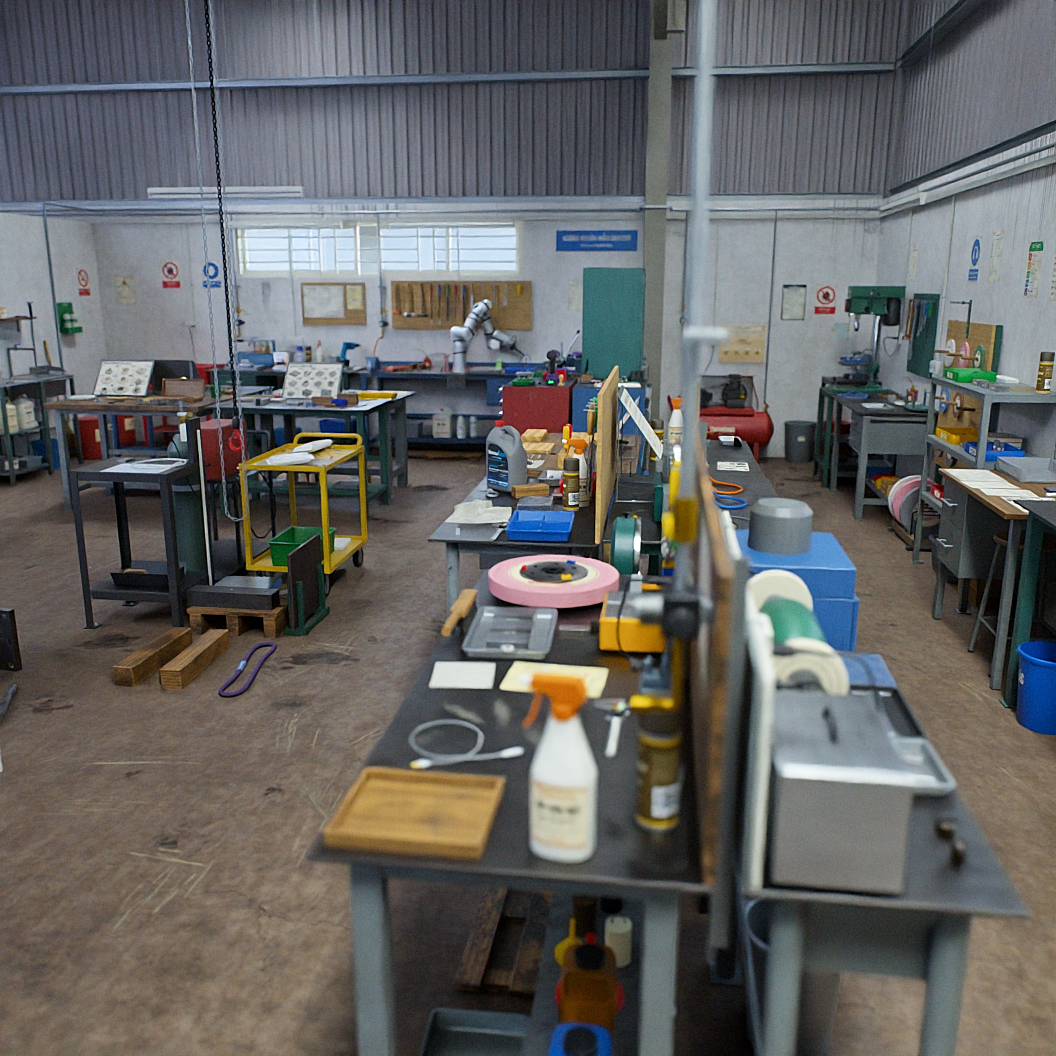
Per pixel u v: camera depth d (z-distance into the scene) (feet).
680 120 30.188
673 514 4.180
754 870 4.398
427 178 31.599
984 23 21.893
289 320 32.867
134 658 13.733
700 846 4.702
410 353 32.578
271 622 15.282
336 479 27.941
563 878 4.513
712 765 4.275
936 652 14.824
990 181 19.410
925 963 4.707
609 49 29.973
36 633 15.547
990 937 8.333
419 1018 7.397
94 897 8.850
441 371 30.454
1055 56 17.764
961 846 4.588
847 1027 7.317
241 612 15.311
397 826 4.896
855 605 7.784
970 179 21.010
